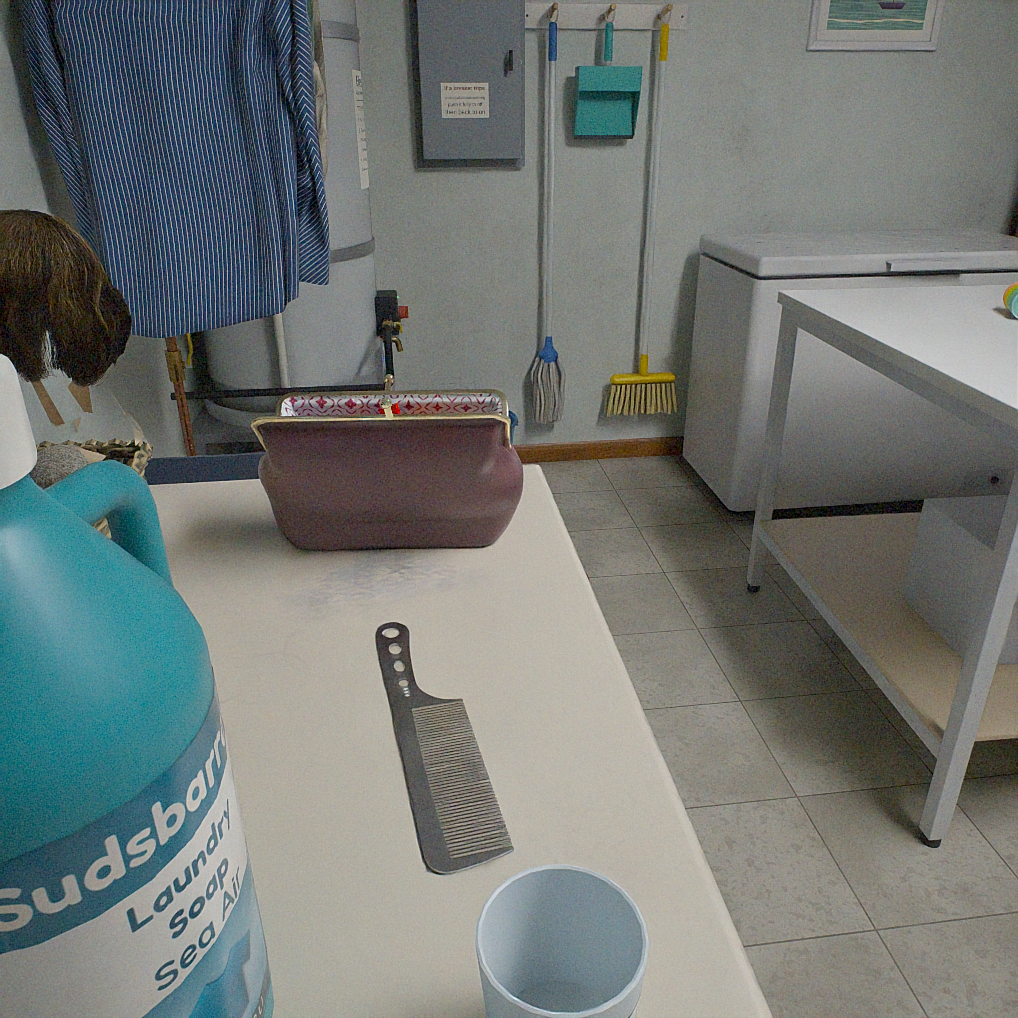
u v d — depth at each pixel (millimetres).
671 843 415
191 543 709
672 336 3158
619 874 398
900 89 2890
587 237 2963
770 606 2324
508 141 2723
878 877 1501
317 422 636
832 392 2638
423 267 2933
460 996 344
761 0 2717
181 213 1602
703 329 2923
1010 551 1291
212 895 267
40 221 446
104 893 228
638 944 304
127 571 249
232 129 1564
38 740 208
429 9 2538
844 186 3005
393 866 403
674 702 1949
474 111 2672
